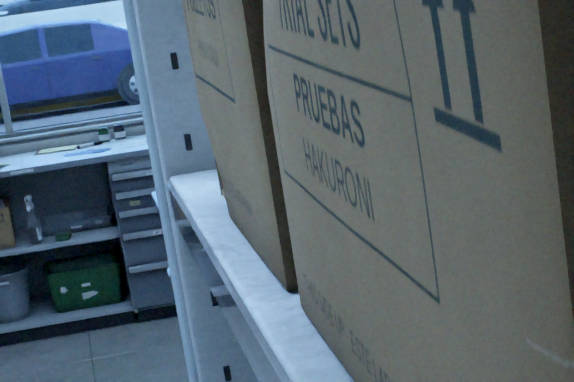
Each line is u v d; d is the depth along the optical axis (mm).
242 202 641
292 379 448
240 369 897
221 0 576
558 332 220
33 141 7075
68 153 6733
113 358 6254
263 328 508
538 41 206
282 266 548
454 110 262
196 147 864
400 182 321
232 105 610
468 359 288
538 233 221
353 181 372
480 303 270
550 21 204
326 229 427
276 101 482
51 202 7089
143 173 6576
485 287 263
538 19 205
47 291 7171
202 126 862
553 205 212
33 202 7072
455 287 288
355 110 353
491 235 252
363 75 336
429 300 314
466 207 267
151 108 872
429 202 298
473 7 235
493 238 251
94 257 7068
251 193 605
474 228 264
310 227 459
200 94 732
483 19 230
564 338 218
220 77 633
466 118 254
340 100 368
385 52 309
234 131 624
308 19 392
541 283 225
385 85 316
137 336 6555
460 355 294
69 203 7106
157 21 845
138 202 6628
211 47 644
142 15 843
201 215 727
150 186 6640
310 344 479
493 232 250
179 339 6413
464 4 240
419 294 322
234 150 637
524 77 214
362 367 409
